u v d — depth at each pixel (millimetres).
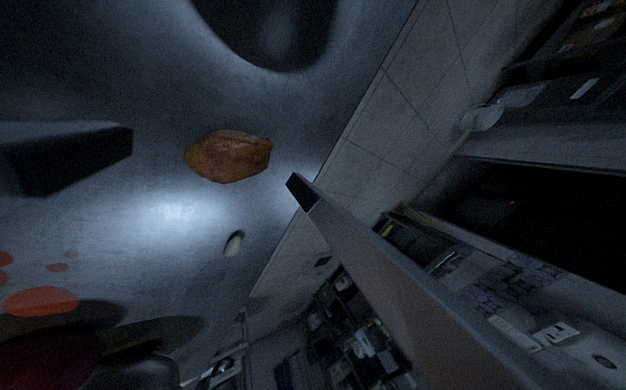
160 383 129
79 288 91
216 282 145
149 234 91
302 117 91
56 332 100
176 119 67
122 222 81
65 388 84
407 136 1407
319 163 118
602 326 1105
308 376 2767
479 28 1070
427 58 1021
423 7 825
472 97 1512
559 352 1203
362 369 2358
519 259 1459
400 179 1822
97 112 56
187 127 70
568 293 1232
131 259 95
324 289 2698
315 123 97
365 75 94
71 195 66
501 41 1242
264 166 82
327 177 1248
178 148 73
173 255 107
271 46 67
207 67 62
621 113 1153
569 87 1259
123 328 125
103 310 107
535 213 3043
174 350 184
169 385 134
